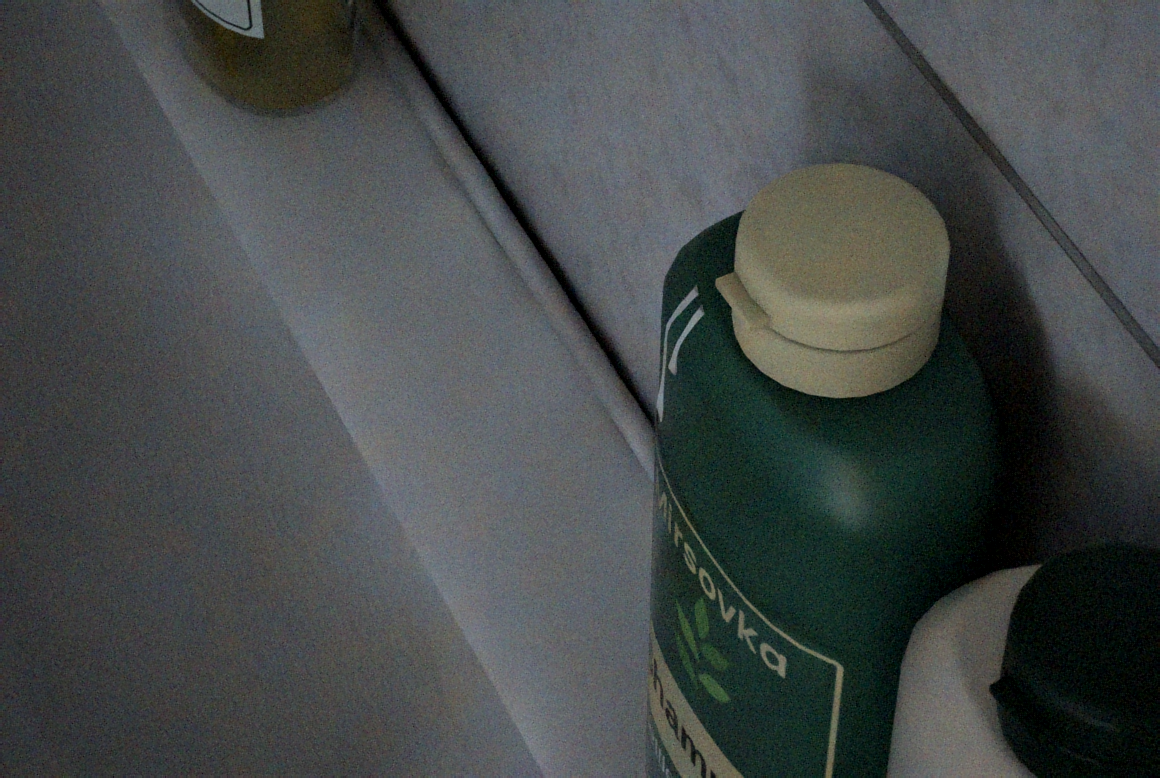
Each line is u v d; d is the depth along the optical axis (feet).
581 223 2.512
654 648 2.054
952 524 1.732
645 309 2.437
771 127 2.073
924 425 1.724
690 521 1.878
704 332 1.783
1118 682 1.521
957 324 1.905
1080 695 1.516
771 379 1.746
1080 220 1.709
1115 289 1.698
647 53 2.242
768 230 1.718
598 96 2.371
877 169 1.750
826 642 1.808
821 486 1.724
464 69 2.664
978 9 1.736
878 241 1.713
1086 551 1.573
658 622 2.022
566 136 2.473
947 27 1.780
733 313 1.762
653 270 2.389
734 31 2.076
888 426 1.723
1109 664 1.528
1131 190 1.643
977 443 1.731
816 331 1.694
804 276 1.696
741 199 2.168
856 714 1.851
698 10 2.123
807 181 1.742
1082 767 1.540
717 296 1.787
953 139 1.822
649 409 2.512
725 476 1.797
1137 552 1.573
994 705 1.602
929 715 1.630
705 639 1.930
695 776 2.048
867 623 1.783
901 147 1.893
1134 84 1.602
